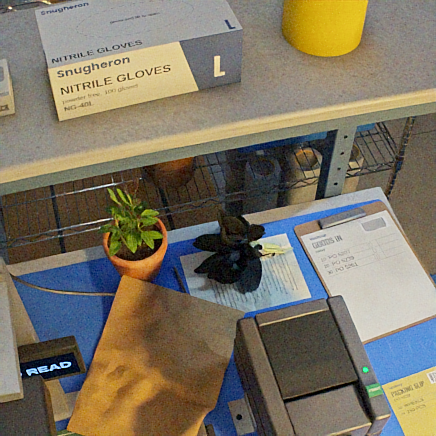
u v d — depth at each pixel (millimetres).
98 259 1453
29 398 788
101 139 807
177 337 1343
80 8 827
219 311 1374
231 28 804
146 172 1826
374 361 1319
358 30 894
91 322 1362
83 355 1318
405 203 2680
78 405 1239
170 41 787
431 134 2914
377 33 941
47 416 778
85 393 1255
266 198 2050
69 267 1440
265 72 883
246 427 1233
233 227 1405
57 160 791
